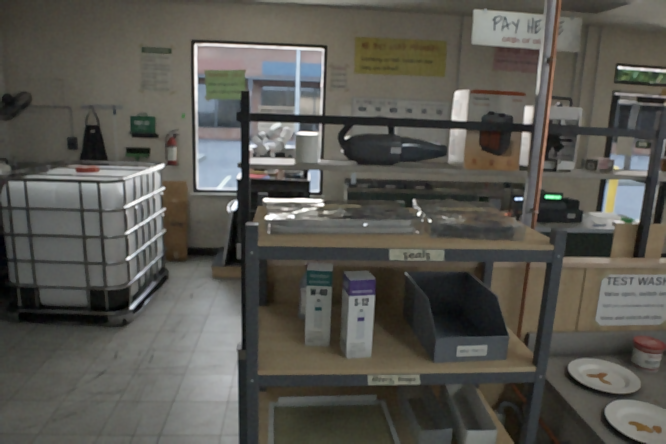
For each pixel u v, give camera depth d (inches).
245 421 75.05
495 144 70.32
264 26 216.32
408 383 51.98
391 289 69.37
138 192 168.37
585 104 235.31
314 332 55.62
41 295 156.36
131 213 162.58
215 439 106.84
